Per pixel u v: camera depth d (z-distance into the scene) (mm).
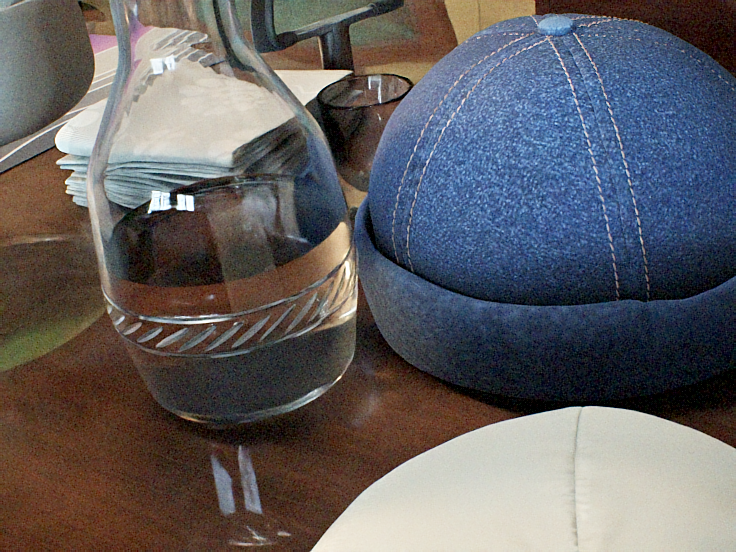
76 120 609
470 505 206
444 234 385
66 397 445
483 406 400
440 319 390
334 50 733
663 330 364
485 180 375
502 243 370
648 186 362
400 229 406
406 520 206
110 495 382
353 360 441
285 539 349
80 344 484
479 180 376
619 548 184
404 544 197
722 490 200
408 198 402
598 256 362
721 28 560
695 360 374
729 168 373
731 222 369
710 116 378
